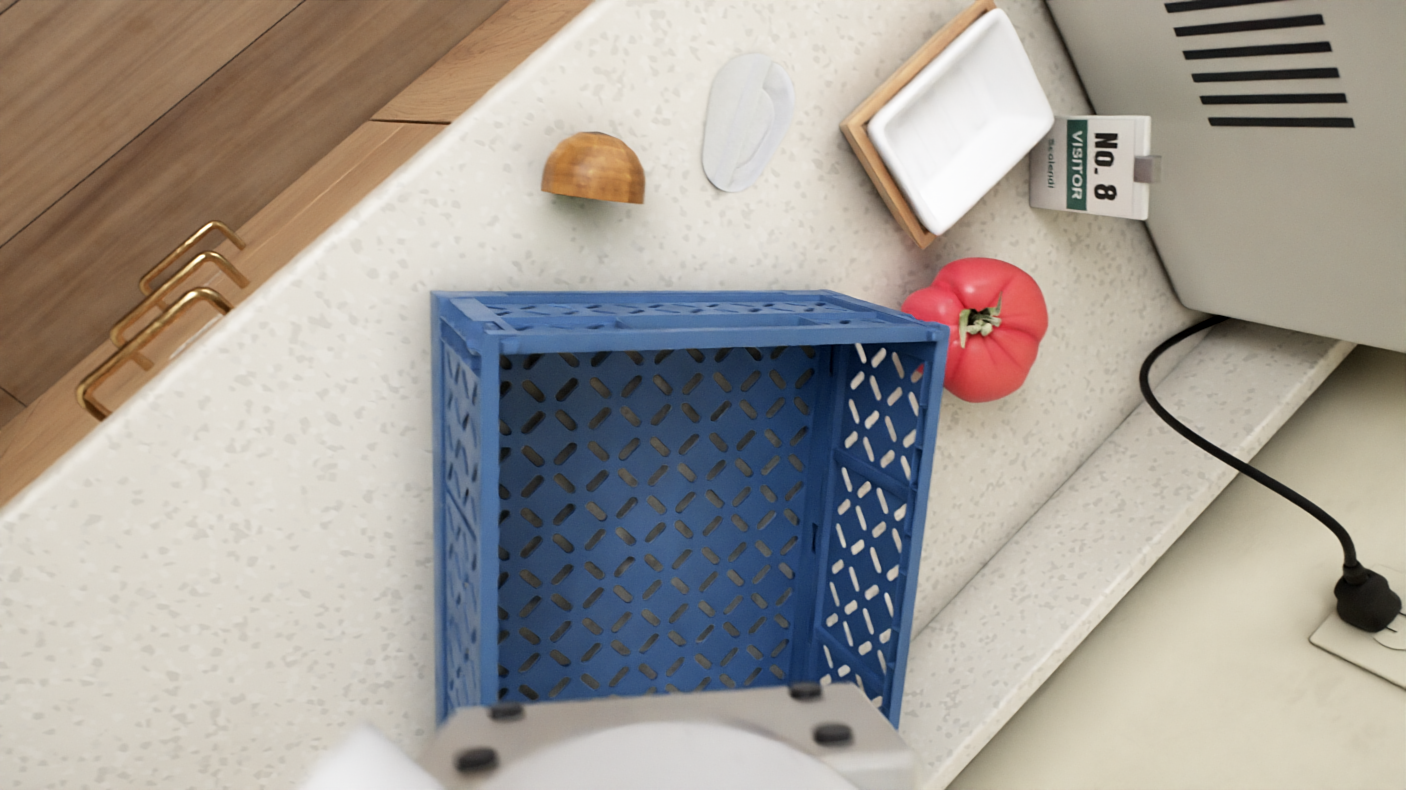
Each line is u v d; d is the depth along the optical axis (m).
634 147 0.561
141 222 1.245
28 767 0.514
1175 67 0.597
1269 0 0.513
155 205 1.246
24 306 1.216
